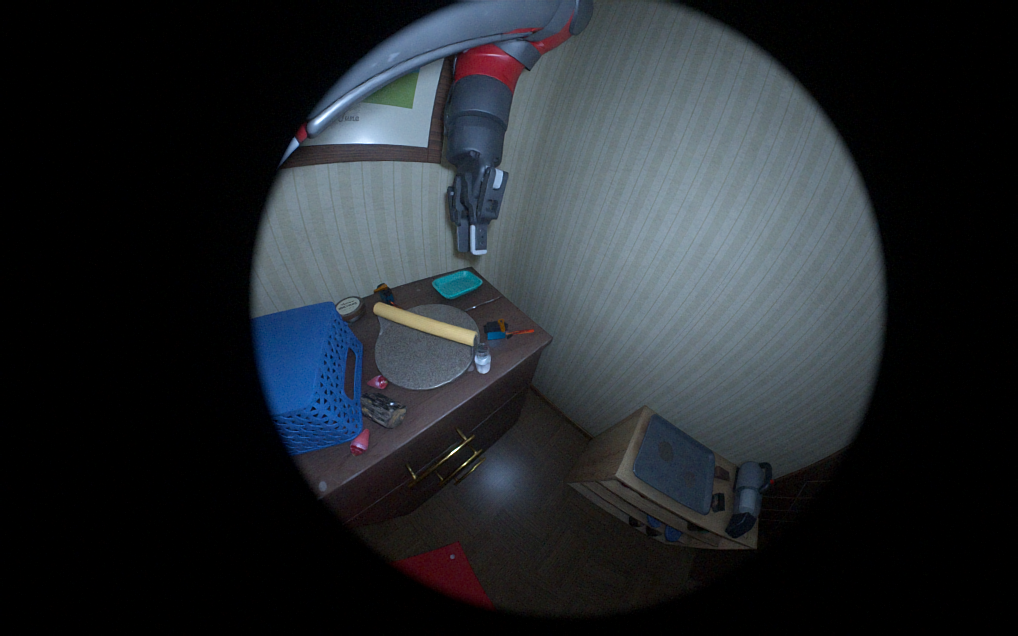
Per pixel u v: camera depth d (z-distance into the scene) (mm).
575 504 614
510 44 90
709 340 422
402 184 278
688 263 401
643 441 471
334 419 105
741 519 228
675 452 469
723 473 392
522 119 388
